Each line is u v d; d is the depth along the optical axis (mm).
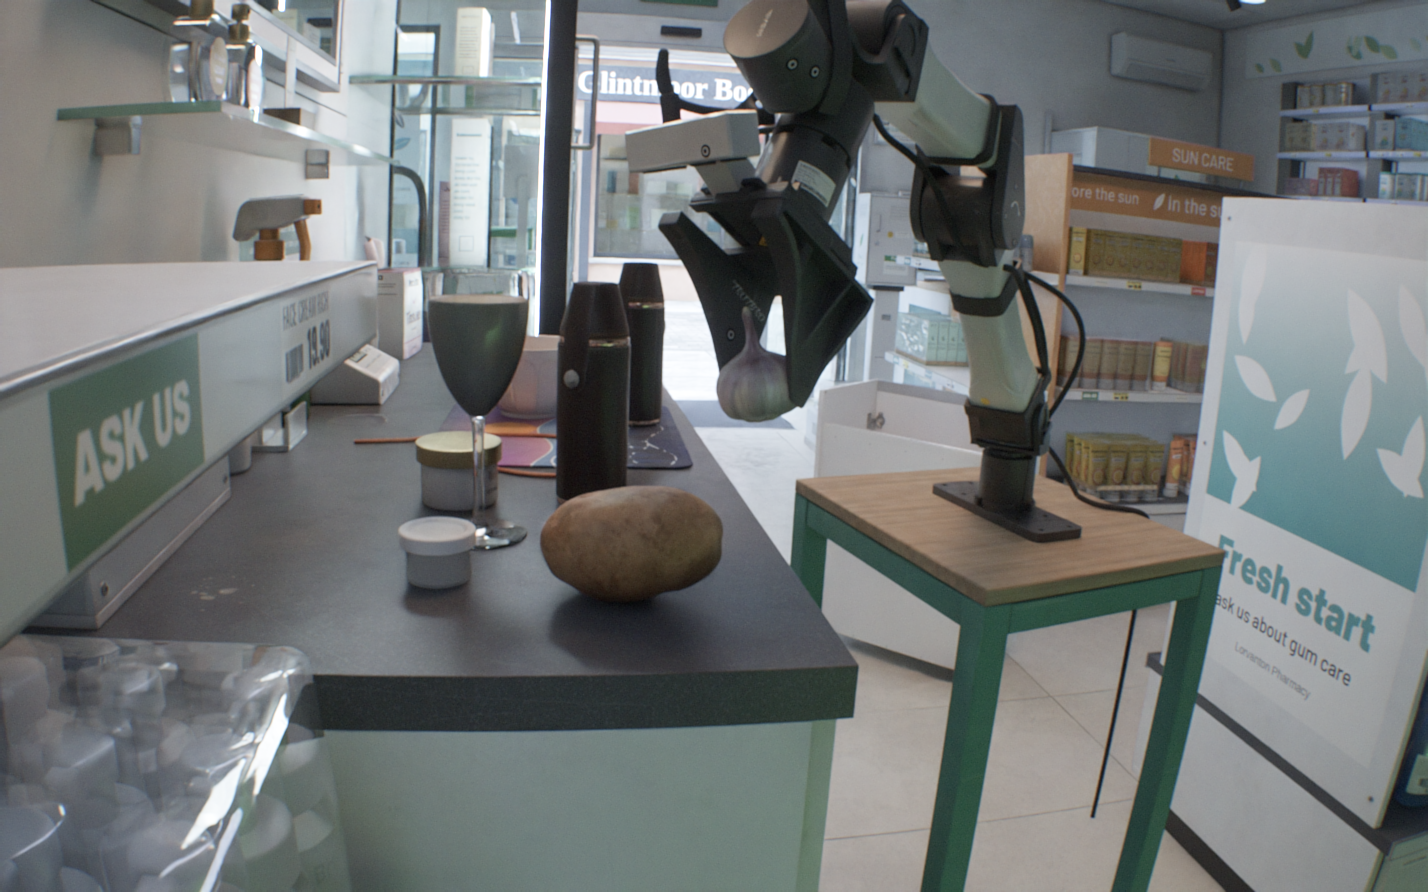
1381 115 4949
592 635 504
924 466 2467
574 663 470
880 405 2845
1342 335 1379
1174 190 3235
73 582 117
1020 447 1035
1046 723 2302
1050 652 2719
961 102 755
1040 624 877
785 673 478
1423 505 1208
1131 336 3131
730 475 4515
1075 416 3351
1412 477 1231
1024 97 6407
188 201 790
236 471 750
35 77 490
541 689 456
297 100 1146
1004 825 1874
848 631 2681
